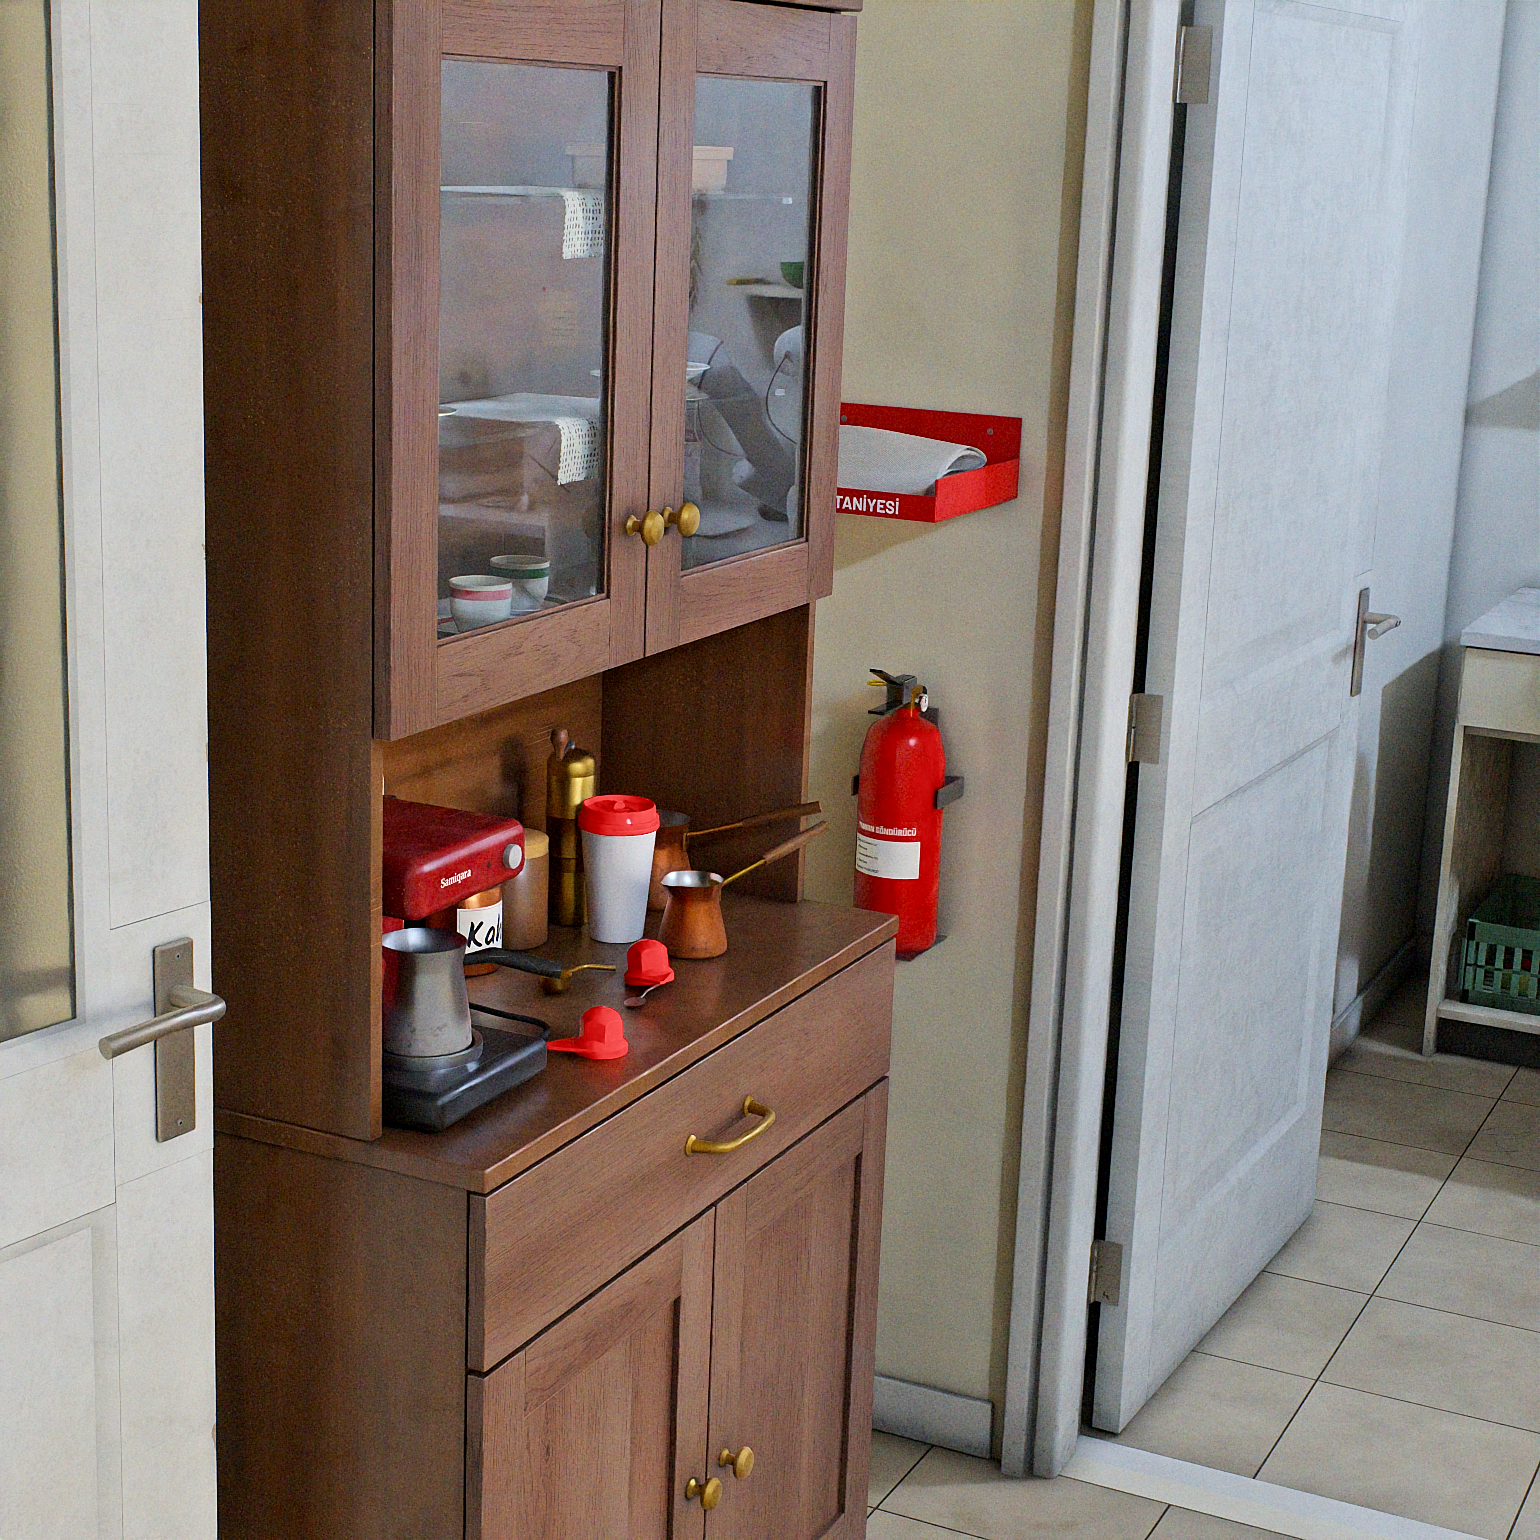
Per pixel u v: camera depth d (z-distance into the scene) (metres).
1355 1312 4.080
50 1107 2.105
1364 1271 4.229
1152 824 3.454
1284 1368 3.884
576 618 2.492
